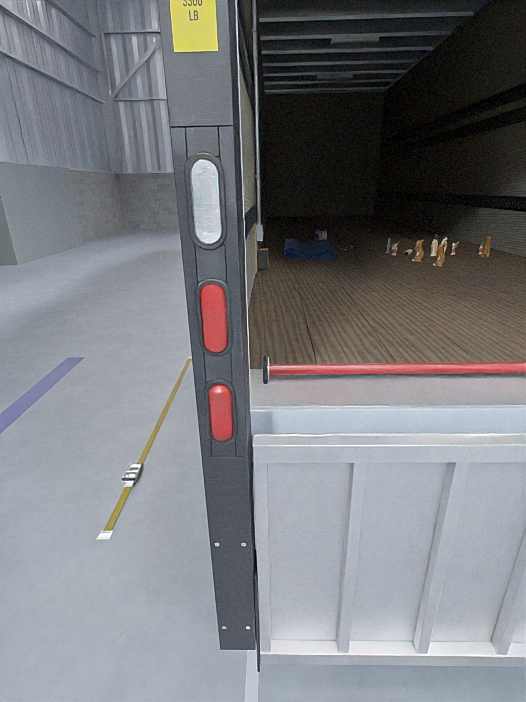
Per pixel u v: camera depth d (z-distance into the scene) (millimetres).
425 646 1407
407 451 1085
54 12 13504
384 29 4995
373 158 8615
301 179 8804
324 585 1363
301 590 1375
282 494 1214
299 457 1100
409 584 1353
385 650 1437
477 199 4484
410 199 6658
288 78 7167
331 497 1215
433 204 5714
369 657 1429
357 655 1426
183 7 695
